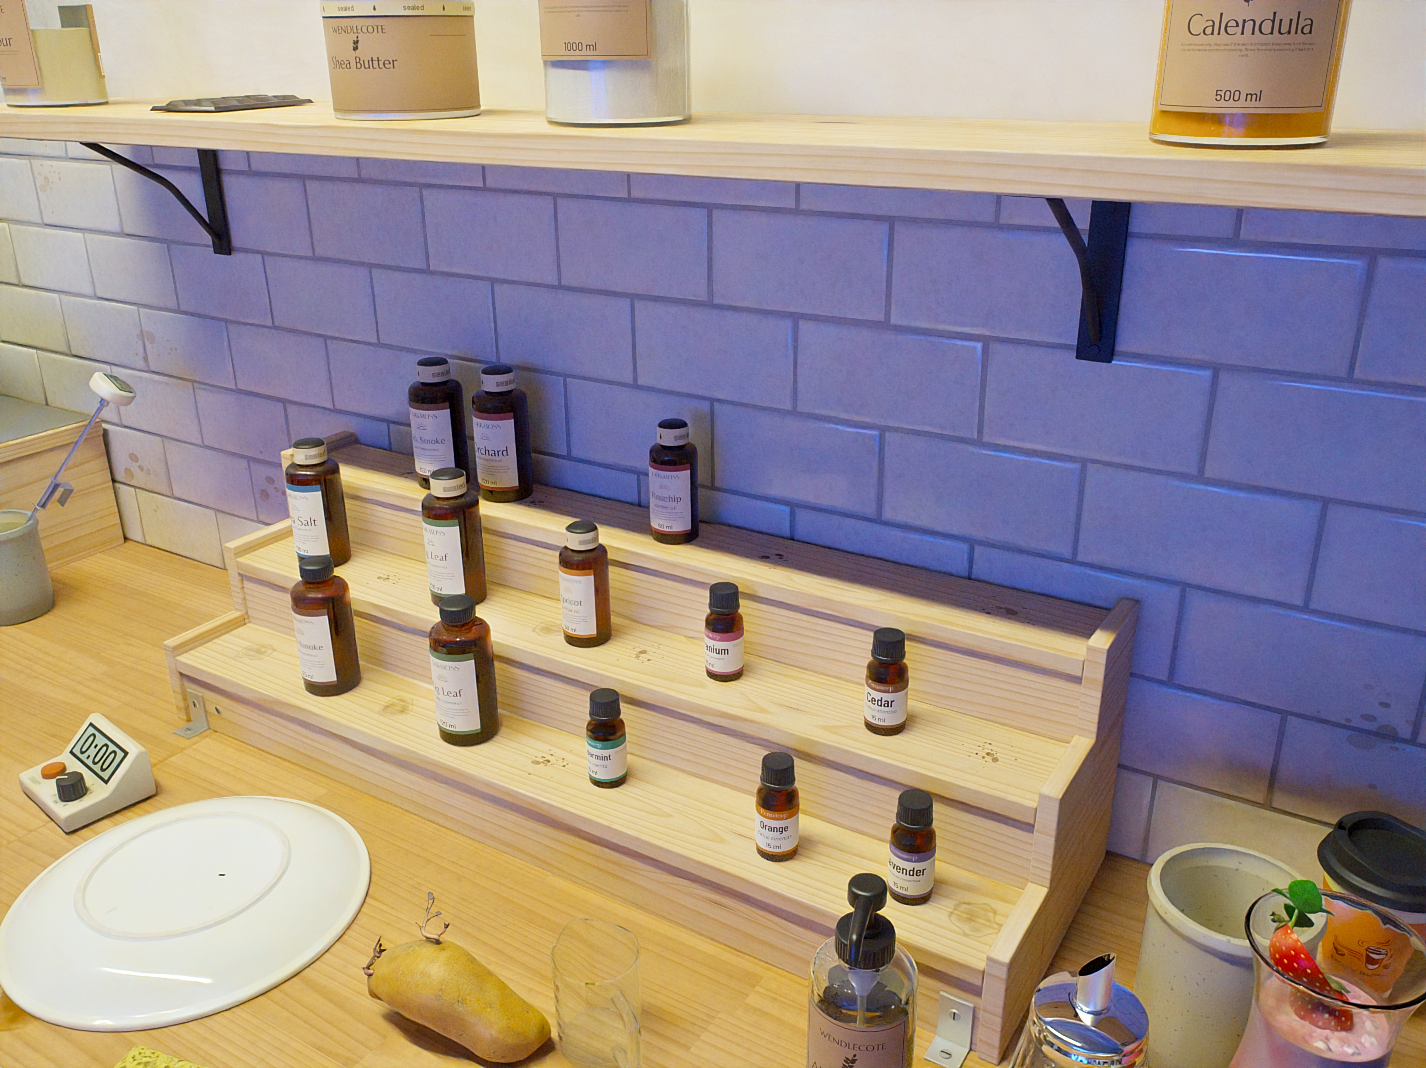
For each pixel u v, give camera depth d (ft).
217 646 3.662
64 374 4.880
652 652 3.123
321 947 2.740
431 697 3.366
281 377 4.163
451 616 3.022
